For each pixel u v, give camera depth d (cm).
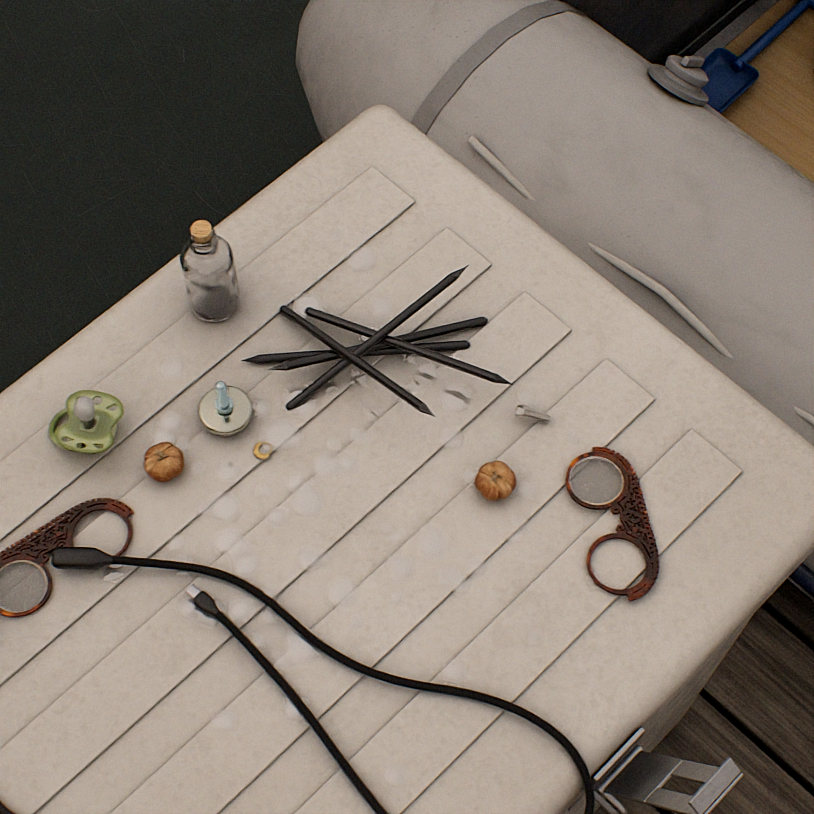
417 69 163.9
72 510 111.6
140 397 116.4
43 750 103.6
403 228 124.3
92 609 108.7
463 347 118.5
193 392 117.0
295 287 121.2
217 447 114.5
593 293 121.6
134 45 263.7
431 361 118.5
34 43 263.7
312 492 112.8
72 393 116.8
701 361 119.0
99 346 118.8
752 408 117.0
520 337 119.2
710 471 114.0
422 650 107.6
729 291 149.7
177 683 106.0
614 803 113.2
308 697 105.6
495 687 106.0
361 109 167.8
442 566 110.2
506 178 158.4
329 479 113.3
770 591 111.8
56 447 114.3
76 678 106.3
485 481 111.5
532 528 112.0
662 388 117.6
